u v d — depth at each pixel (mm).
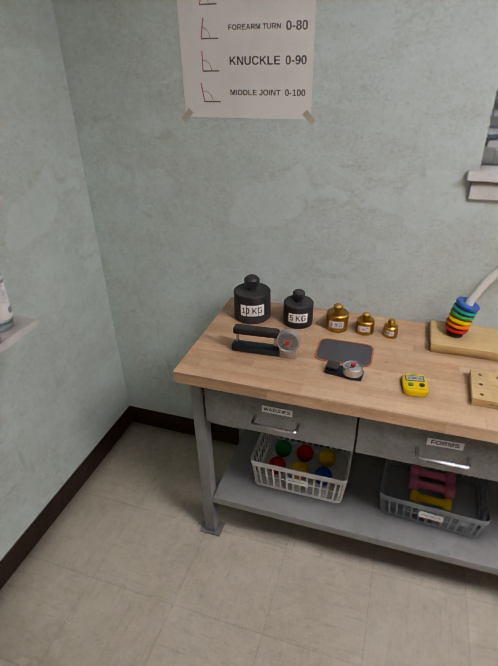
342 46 1226
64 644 1397
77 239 1678
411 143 1292
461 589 1526
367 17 1177
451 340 1383
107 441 2063
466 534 1468
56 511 1779
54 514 1770
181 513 1803
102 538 1712
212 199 1559
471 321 1364
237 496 1625
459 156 1271
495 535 1474
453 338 1393
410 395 1207
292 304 1492
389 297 1540
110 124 1536
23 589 1546
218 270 1691
